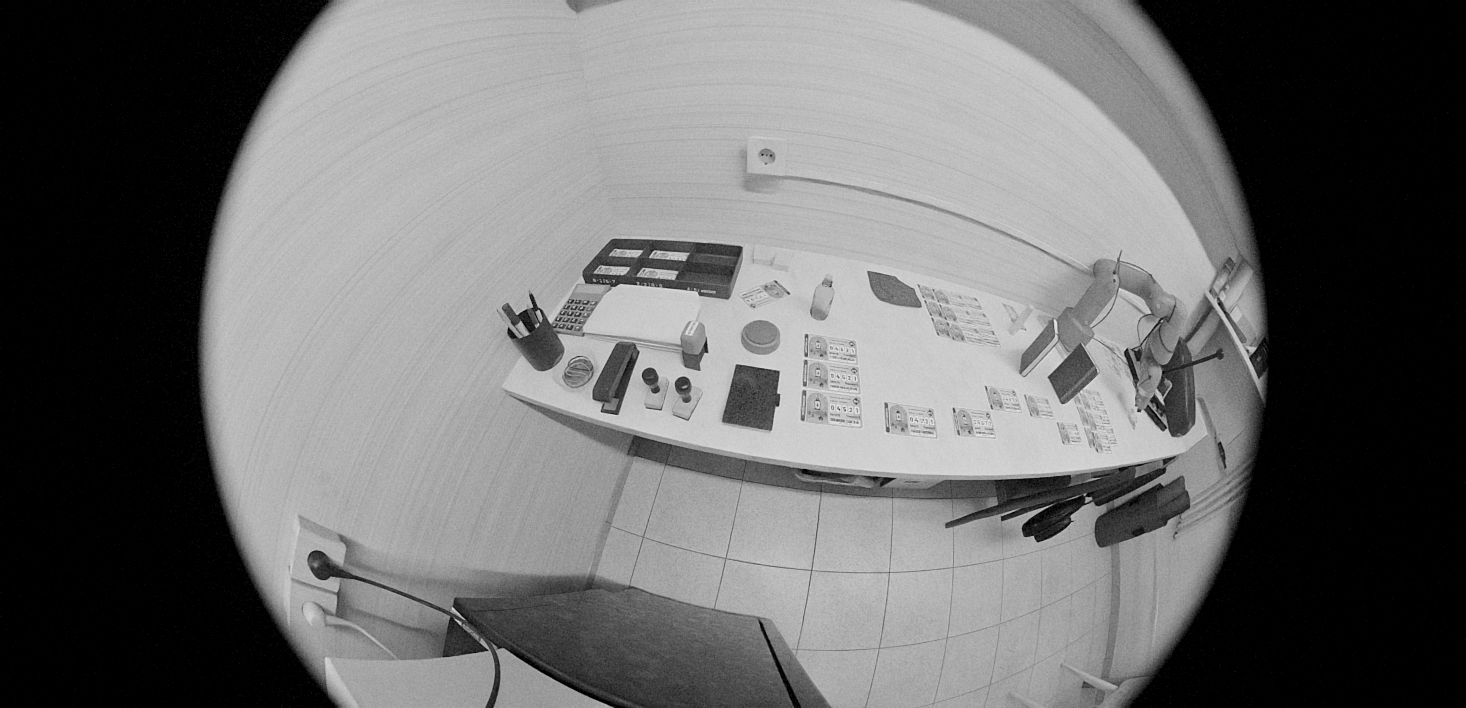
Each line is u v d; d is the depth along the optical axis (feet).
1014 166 1.320
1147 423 1.038
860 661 2.063
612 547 3.108
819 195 2.073
